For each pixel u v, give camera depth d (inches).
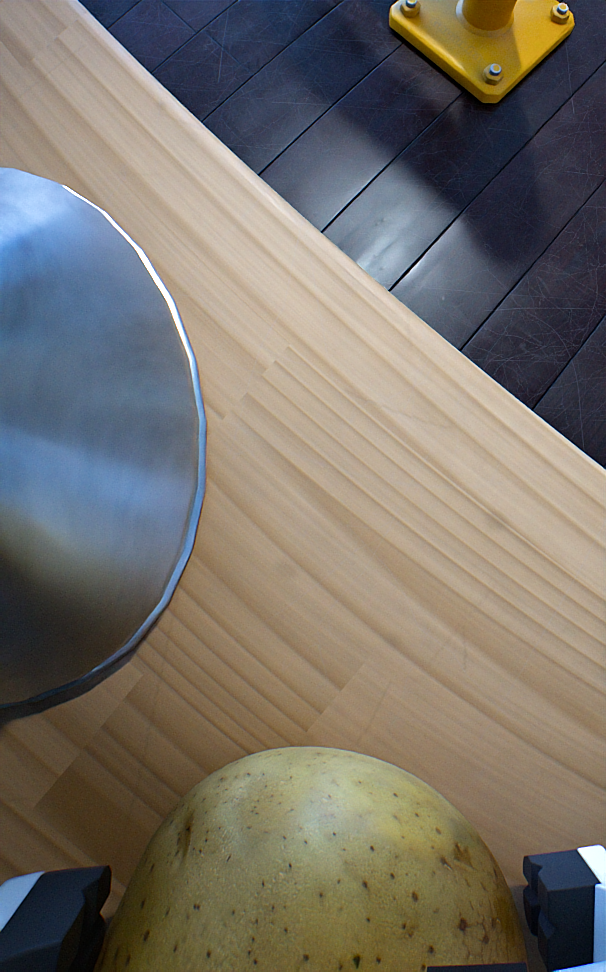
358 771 4.31
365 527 6.29
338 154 44.89
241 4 46.30
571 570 6.65
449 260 44.68
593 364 45.01
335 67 46.68
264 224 6.91
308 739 5.48
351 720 5.65
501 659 6.20
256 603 5.79
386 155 45.72
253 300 6.66
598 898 3.99
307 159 44.25
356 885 3.48
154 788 4.89
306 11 47.41
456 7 48.96
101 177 6.57
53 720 4.83
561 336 45.04
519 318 44.70
